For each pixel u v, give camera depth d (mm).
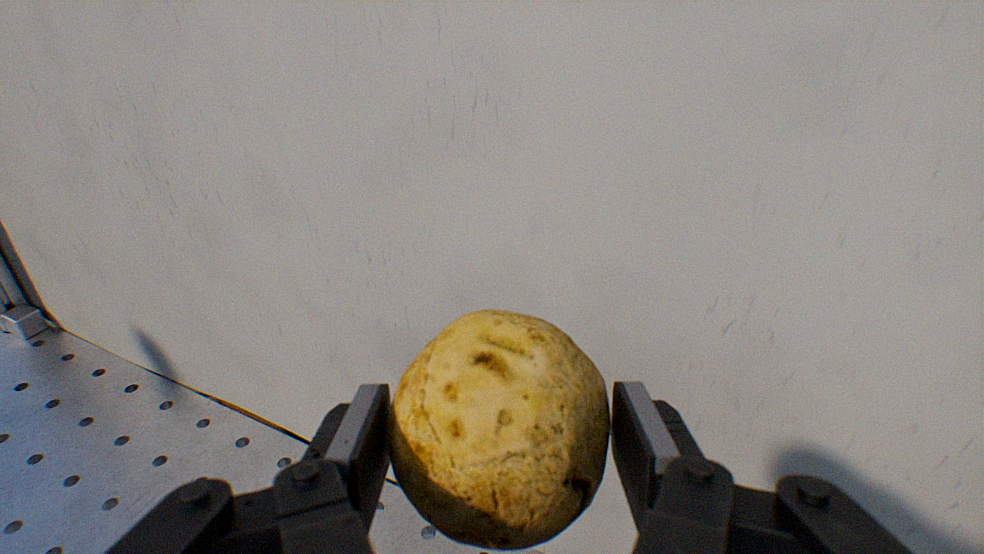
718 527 91
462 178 329
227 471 538
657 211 285
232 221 446
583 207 301
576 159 289
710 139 258
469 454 129
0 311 672
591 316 335
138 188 476
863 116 230
